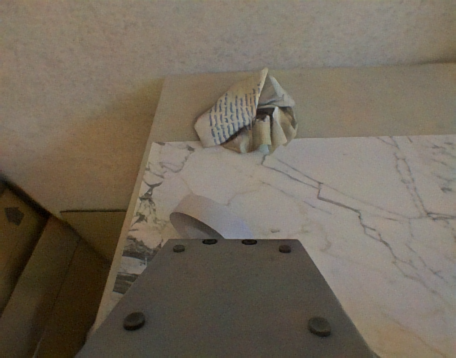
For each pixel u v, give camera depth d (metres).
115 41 0.415
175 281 0.094
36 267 0.741
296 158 0.302
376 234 0.237
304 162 0.297
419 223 0.242
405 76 0.397
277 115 0.317
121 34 0.406
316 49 0.418
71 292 0.881
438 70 0.402
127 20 0.389
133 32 0.403
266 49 0.420
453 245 0.227
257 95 0.301
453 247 0.226
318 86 0.393
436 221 0.242
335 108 0.357
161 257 0.115
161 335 0.066
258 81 0.299
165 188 0.284
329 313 0.073
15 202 0.719
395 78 0.395
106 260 1.125
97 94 0.495
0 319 0.627
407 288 0.207
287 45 0.414
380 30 0.393
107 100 0.506
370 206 0.256
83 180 0.723
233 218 0.181
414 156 0.294
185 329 0.068
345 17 0.380
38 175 0.709
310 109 0.359
